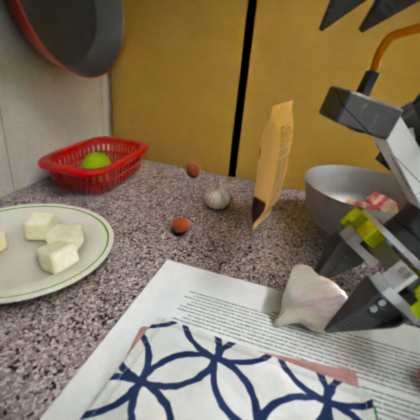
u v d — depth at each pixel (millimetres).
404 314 261
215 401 248
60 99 601
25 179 563
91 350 284
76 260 366
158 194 577
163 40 661
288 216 542
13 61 496
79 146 628
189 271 391
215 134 700
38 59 538
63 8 533
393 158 263
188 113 702
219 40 629
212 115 687
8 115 507
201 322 322
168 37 656
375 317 268
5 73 488
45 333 296
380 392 270
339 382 272
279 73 618
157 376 262
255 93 644
